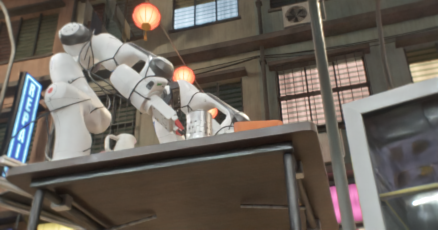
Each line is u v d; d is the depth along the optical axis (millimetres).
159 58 1678
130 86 1596
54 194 1326
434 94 1155
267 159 1225
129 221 1570
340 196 2827
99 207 1463
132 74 1615
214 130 1844
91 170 1249
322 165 1259
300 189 1307
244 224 1622
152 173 1278
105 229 1536
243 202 1461
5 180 1381
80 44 1864
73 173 1259
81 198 1402
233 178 1316
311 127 1111
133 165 1223
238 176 1306
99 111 1718
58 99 1603
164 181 1322
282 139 1139
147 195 1399
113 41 1854
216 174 1293
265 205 1435
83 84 1771
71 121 1612
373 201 1105
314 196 1432
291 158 1136
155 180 1315
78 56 1736
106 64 1827
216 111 8438
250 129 1243
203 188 1368
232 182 1338
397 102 1185
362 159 1163
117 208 1475
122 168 1227
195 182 1332
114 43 1841
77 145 1585
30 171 1253
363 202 1115
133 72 1626
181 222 1592
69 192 1364
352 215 2767
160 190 1372
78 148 1582
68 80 1753
